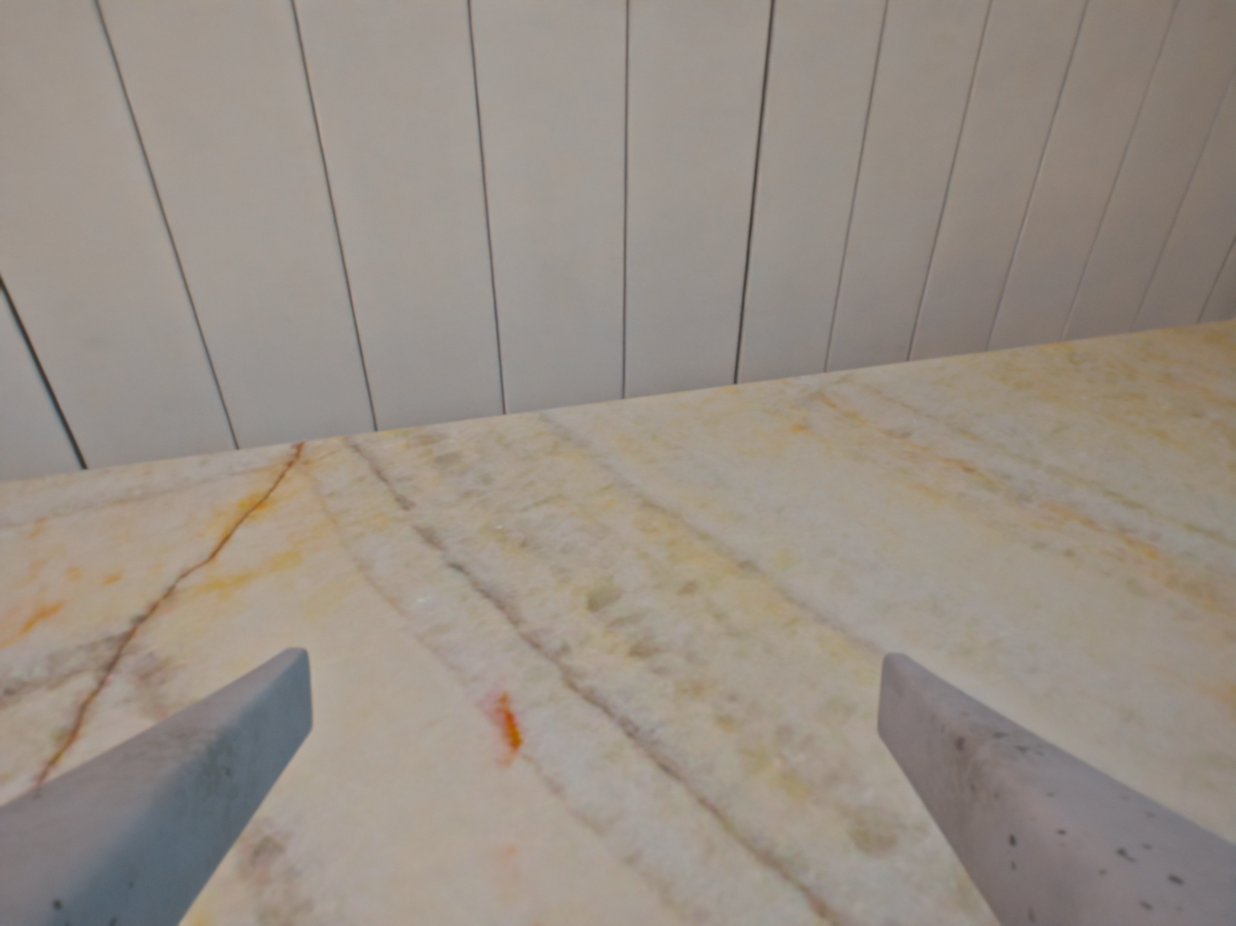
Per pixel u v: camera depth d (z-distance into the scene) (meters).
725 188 0.619
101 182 0.500
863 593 0.410
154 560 0.428
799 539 0.445
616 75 0.551
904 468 0.502
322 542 0.441
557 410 0.558
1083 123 0.679
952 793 0.102
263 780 0.109
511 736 0.338
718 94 0.578
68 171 0.491
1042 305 0.777
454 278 0.597
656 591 0.410
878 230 0.679
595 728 0.342
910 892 0.285
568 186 0.584
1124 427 0.542
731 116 0.590
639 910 0.280
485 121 0.544
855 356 0.746
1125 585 0.415
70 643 0.380
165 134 0.495
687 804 0.313
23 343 0.538
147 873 0.081
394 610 0.399
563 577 0.419
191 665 0.369
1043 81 0.646
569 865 0.293
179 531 0.448
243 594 0.408
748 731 0.341
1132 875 0.074
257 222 0.538
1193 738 0.339
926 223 0.688
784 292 0.686
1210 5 0.652
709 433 0.534
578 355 0.662
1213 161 0.741
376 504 0.469
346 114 0.518
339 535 0.446
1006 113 0.653
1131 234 0.760
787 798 0.315
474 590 0.410
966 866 0.098
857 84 0.604
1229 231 0.794
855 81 0.602
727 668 0.369
